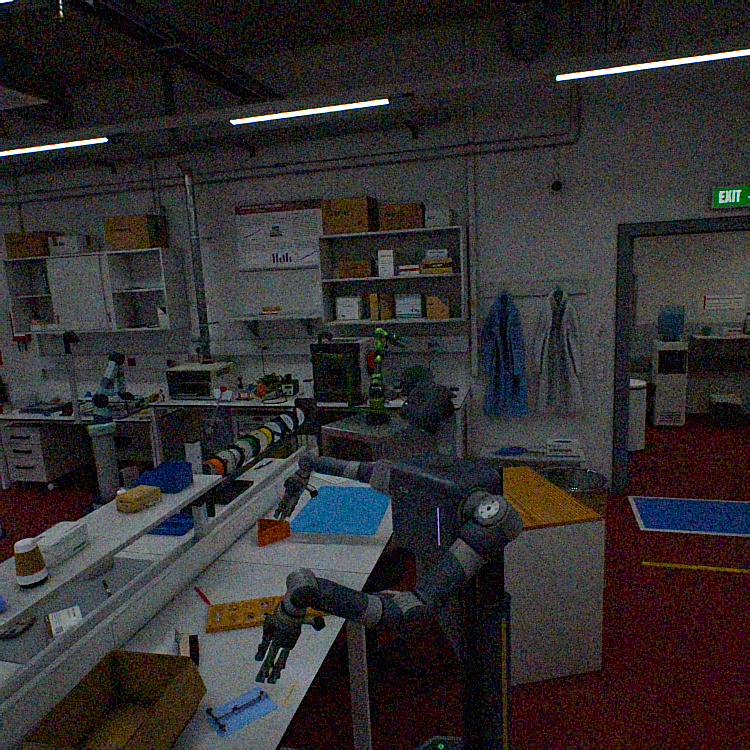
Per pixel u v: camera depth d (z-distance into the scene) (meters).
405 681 2.874
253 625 1.814
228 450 2.451
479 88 4.727
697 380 6.926
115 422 5.348
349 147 5.093
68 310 5.804
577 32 4.469
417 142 4.933
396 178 5.035
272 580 2.084
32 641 1.798
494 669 1.857
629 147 4.521
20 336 6.369
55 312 5.850
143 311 5.928
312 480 3.070
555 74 3.470
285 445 4.762
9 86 3.588
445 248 5.011
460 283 5.032
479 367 5.149
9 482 5.946
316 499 2.800
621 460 4.962
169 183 5.613
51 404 6.022
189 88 5.381
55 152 5.884
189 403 5.162
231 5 4.194
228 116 4.059
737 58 4.231
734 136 4.325
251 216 5.450
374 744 2.502
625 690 2.733
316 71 5.046
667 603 3.395
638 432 6.001
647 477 5.336
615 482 5.010
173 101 4.977
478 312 5.062
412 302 5.003
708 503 4.704
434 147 4.872
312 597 1.315
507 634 1.868
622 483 4.996
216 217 5.549
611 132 4.534
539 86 4.608
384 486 1.828
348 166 5.088
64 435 6.008
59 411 5.872
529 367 5.034
